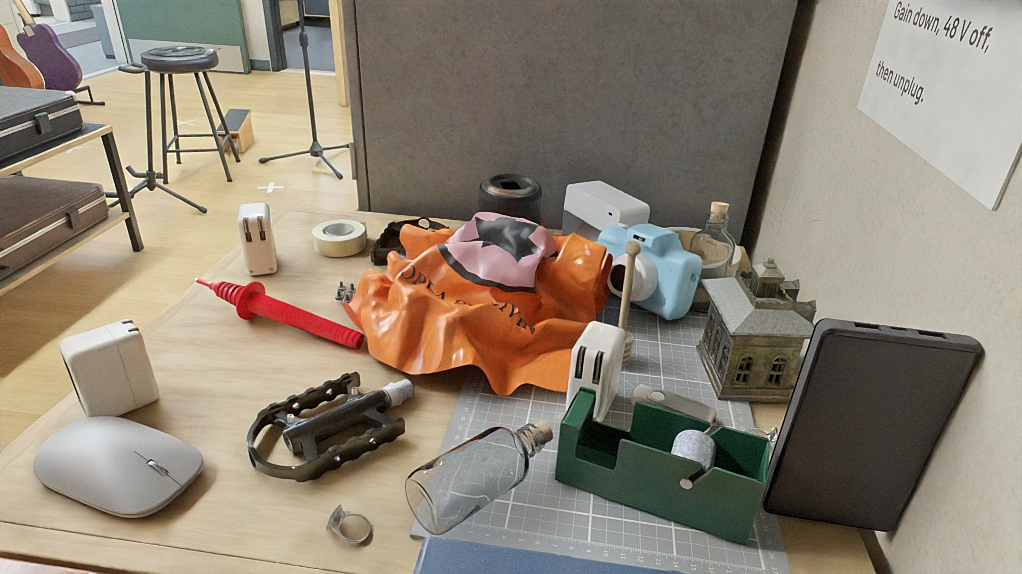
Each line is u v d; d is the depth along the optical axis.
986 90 0.345
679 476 0.377
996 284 0.325
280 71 5.420
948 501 0.346
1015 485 0.297
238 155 3.593
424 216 0.743
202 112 4.293
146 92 2.638
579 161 0.744
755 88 0.680
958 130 0.368
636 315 0.602
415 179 0.783
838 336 0.336
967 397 0.339
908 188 0.423
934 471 0.362
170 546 0.371
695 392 0.507
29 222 2.092
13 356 1.961
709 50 0.668
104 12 5.244
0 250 1.976
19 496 0.397
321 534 0.382
